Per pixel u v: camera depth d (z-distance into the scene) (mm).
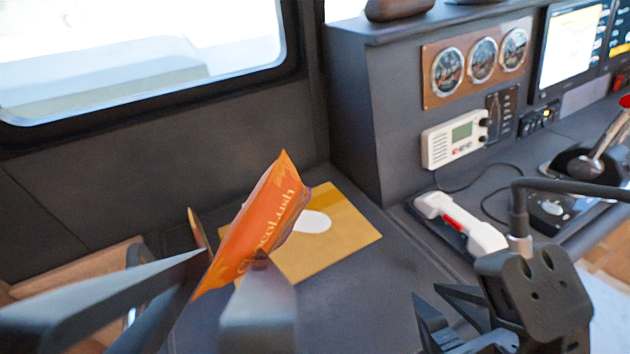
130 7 3892
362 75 484
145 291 95
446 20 471
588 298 151
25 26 3555
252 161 641
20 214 467
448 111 589
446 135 577
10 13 3424
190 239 580
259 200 122
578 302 150
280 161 122
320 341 402
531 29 626
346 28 481
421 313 244
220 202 660
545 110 751
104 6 3999
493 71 606
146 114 491
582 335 207
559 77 711
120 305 84
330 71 579
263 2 2987
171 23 2224
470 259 469
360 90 506
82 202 505
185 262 119
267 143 634
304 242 542
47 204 479
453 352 206
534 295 151
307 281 479
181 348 411
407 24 462
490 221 547
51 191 471
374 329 408
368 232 548
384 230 553
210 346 410
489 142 686
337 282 473
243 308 71
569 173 596
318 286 470
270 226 138
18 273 519
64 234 521
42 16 3712
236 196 674
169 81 1112
